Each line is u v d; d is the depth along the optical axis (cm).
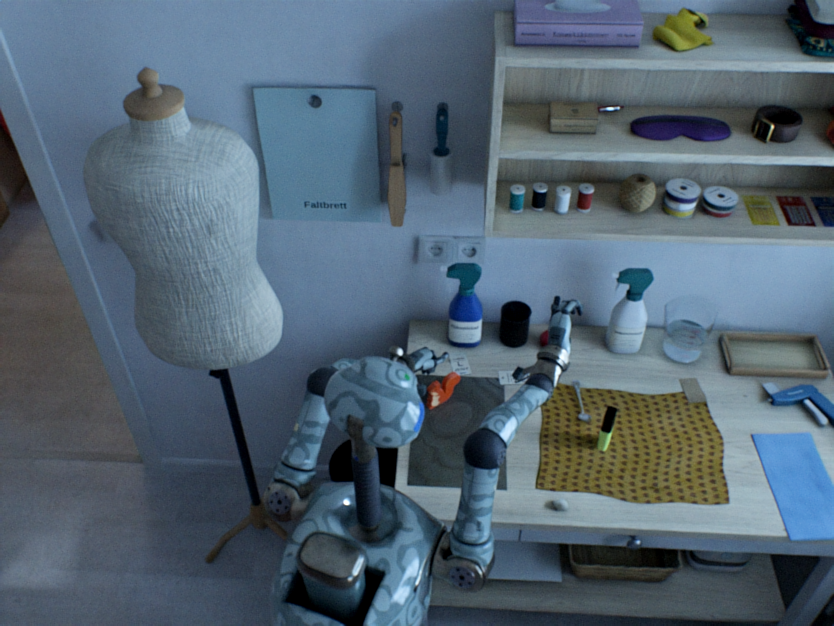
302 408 158.0
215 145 158.9
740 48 151.1
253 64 176.2
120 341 240.8
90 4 169.2
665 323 207.7
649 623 242.1
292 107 181.0
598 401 202.3
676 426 196.4
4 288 353.0
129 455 288.5
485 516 142.9
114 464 286.1
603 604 221.4
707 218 179.9
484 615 244.7
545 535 187.8
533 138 167.3
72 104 186.0
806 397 199.5
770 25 157.6
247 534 265.5
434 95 178.5
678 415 198.8
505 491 184.2
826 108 173.4
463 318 208.4
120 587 253.0
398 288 218.8
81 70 179.9
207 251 167.7
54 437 295.0
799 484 184.0
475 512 142.2
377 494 141.7
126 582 254.2
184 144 157.2
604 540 187.7
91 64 178.7
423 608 148.8
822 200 183.8
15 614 247.3
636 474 186.8
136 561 259.3
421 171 192.4
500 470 188.1
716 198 179.0
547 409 200.8
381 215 202.2
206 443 273.3
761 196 185.2
